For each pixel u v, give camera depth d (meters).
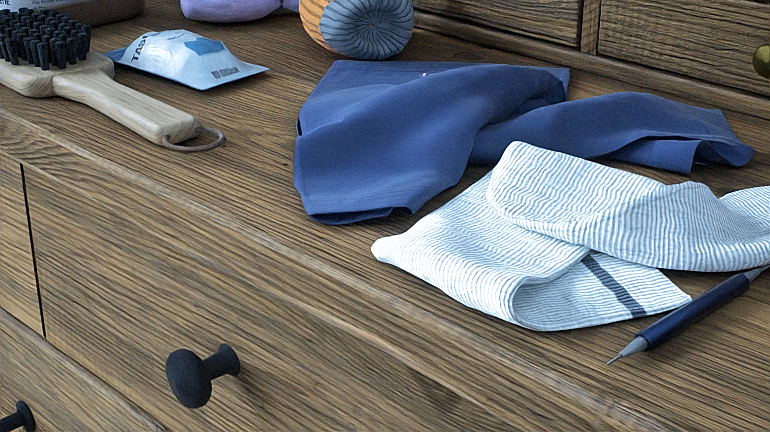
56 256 0.694
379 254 0.481
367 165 0.567
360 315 0.473
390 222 0.524
